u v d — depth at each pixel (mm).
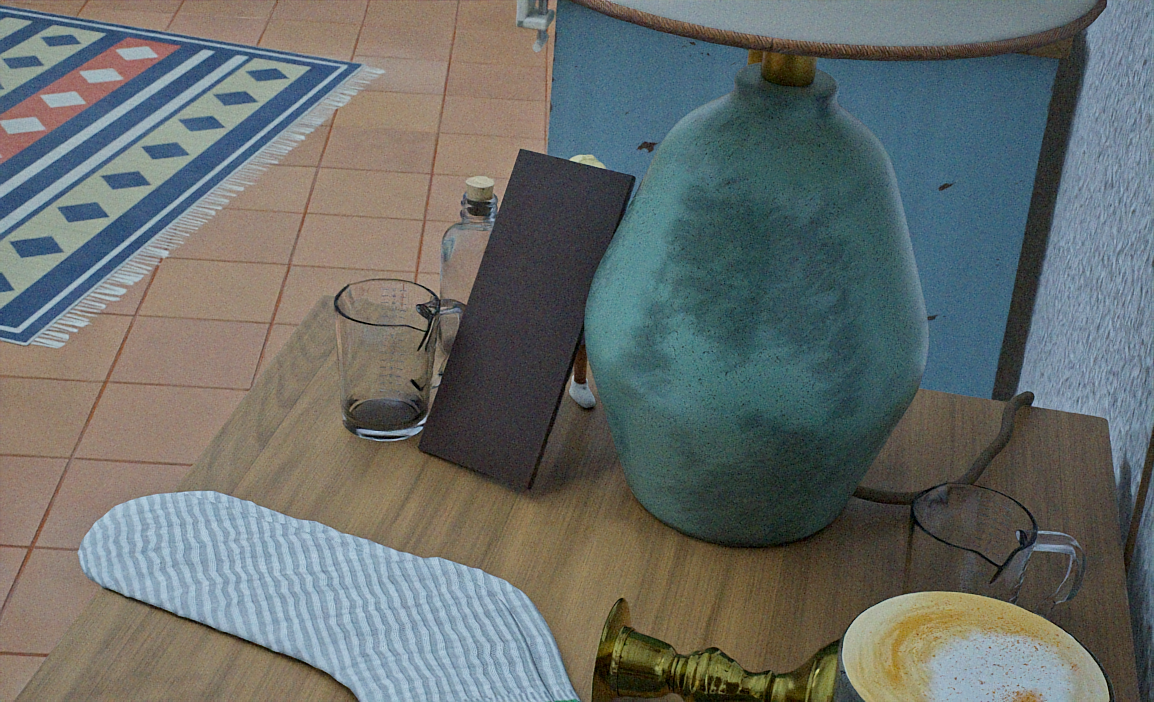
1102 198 1275
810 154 785
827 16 669
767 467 814
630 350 813
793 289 783
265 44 3787
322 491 881
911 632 600
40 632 2018
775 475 818
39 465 2317
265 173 3190
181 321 2684
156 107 3424
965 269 1622
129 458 2345
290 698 743
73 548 2163
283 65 3673
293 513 862
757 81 801
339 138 3356
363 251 2937
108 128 3317
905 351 815
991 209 1593
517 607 800
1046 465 948
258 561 810
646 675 722
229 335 2656
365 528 855
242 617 778
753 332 786
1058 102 1713
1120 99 1261
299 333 1022
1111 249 1188
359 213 3066
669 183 805
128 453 2355
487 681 743
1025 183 1576
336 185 3164
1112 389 1088
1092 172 1358
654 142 1631
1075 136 1516
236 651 768
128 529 827
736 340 787
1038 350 1546
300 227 3006
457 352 918
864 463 844
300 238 2964
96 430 2400
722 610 817
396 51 3802
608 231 888
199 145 3274
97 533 830
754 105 796
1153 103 1103
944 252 1619
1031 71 1532
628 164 1645
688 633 800
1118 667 799
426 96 3579
